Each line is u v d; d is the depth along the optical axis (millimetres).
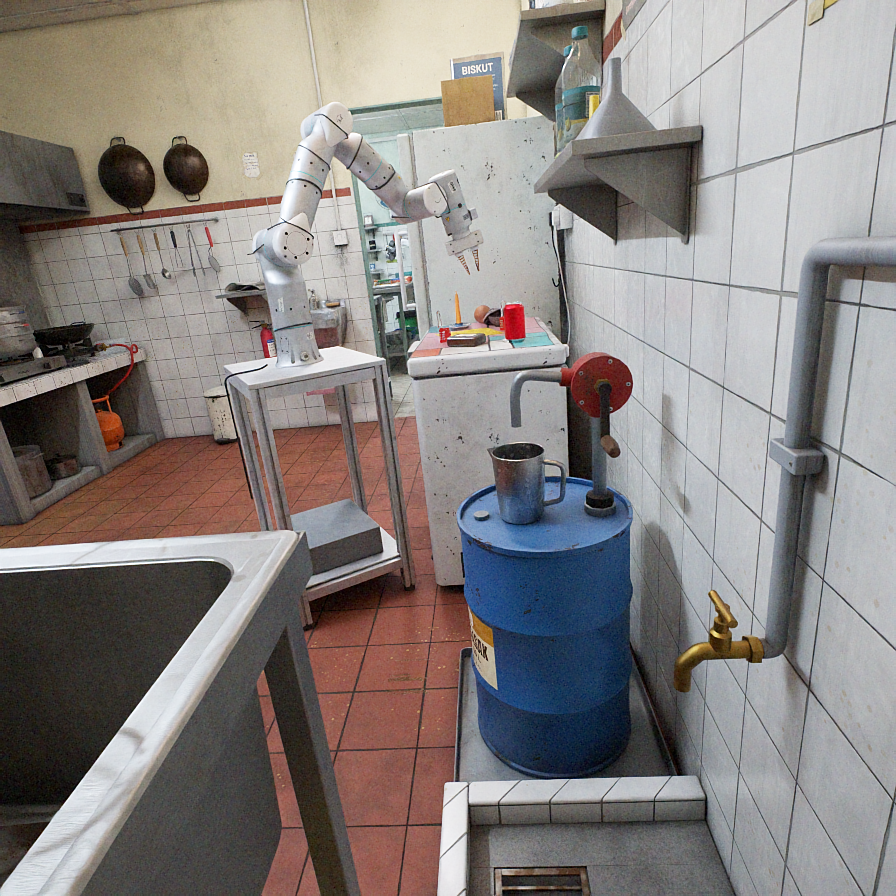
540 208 2333
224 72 3580
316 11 3447
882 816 566
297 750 572
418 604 1983
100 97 3664
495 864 1072
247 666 409
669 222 972
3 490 2993
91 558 537
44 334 3669
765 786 832
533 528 1203
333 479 3218
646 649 1498
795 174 632
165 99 3648
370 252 8005
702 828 1097
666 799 1102
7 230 3846
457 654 1717
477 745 1389
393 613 1947
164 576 525
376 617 1935
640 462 1411
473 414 1788
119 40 3553
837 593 614
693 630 1103
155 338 4170
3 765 605
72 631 549
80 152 3779
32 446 3281
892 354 502
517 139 2254
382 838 1195
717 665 989
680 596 1169
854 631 589
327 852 619
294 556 517
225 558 510
